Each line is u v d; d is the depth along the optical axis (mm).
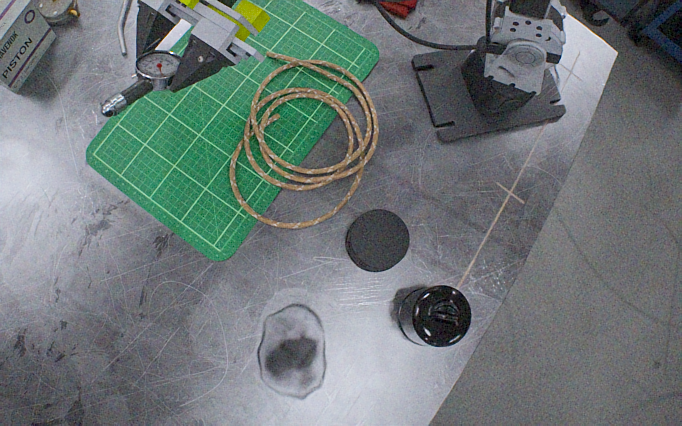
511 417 1398
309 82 617
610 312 1508
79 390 504
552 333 1474
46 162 565
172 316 537
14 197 550
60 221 550
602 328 1492
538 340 1465
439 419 1382
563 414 1410
